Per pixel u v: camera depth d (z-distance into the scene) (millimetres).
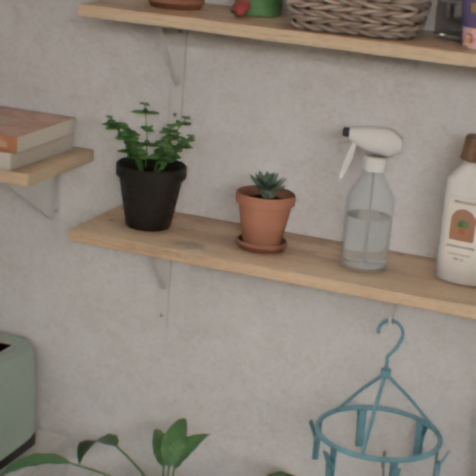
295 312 2131
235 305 2166
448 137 1976
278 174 2086
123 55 2134
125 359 2265
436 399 2080
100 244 1999
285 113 2059
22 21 2185
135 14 1892
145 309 2228
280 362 2161
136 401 2276
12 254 2297
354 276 1902
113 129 1982
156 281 2208
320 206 2074
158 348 2237
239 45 2060
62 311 2288
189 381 2230
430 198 2008
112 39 2135
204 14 1914
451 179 1880
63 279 2272
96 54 2151
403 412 2064
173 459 2063
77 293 2268
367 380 2114
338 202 2062
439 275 1918
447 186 1889
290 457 2195
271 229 1963
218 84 2087
